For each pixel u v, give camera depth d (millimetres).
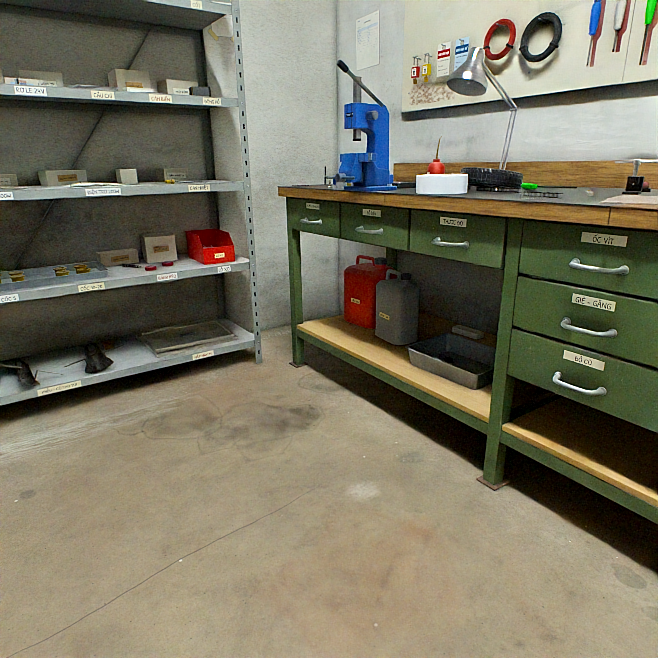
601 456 1278
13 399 1884
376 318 2163
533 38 1792
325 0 2647
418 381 1730
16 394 1885
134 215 2380
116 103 2160
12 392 1893
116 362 2169
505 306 1341
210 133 2453
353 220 1814
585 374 1182
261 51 2523
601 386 1154
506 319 1346
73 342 2372
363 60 2593
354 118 2081
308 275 3047
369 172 1692
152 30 2202
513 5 1829
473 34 1991
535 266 1235
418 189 1510
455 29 2057
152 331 2500
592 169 1711
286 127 2711
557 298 1203
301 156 2808
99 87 1826
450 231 1441
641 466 1234
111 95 1807
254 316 2387
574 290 1163
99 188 1864
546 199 1229
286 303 3008
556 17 1681
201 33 2313
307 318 3127
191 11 2024
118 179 2214
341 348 2074
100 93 1785
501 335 1371
